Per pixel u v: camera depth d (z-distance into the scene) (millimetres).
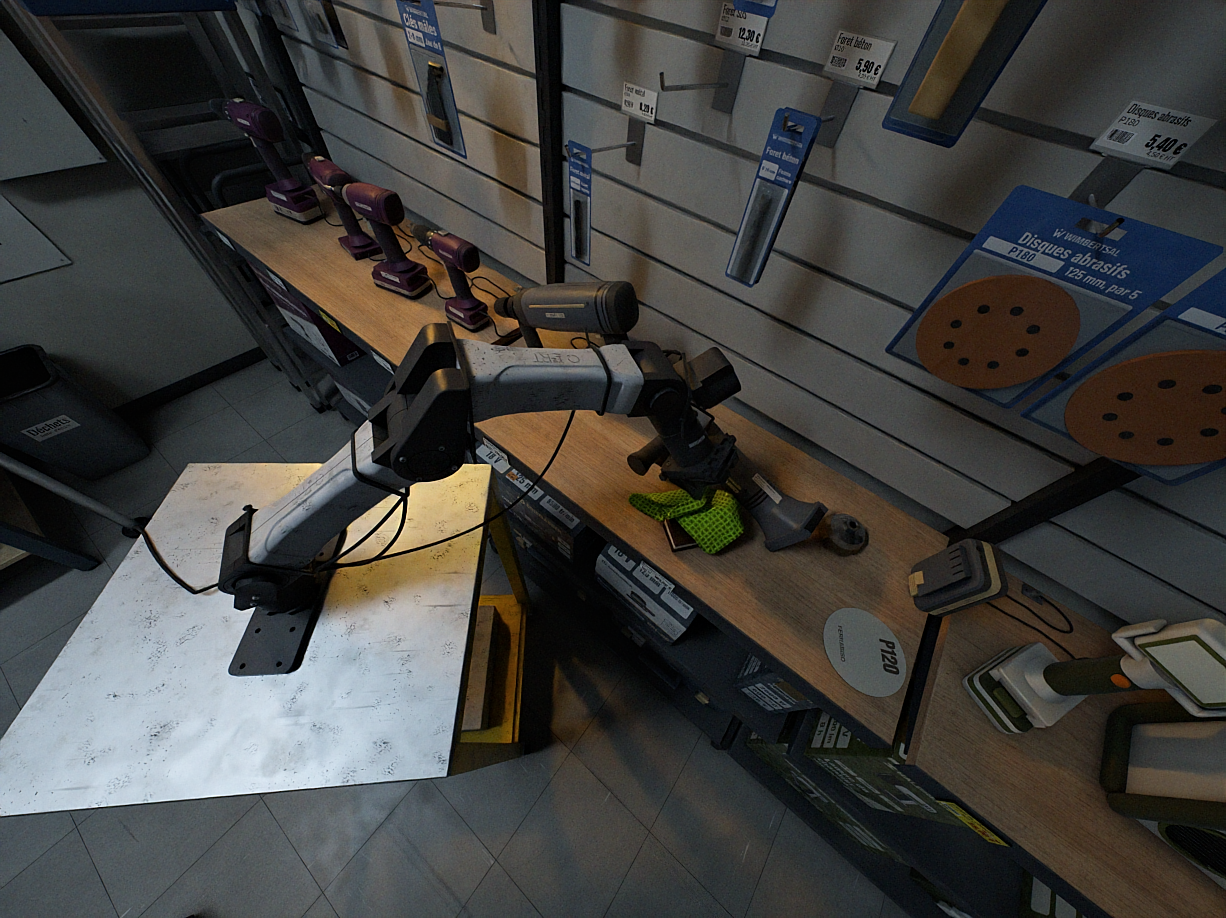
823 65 480
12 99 1137
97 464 1550
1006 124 424
